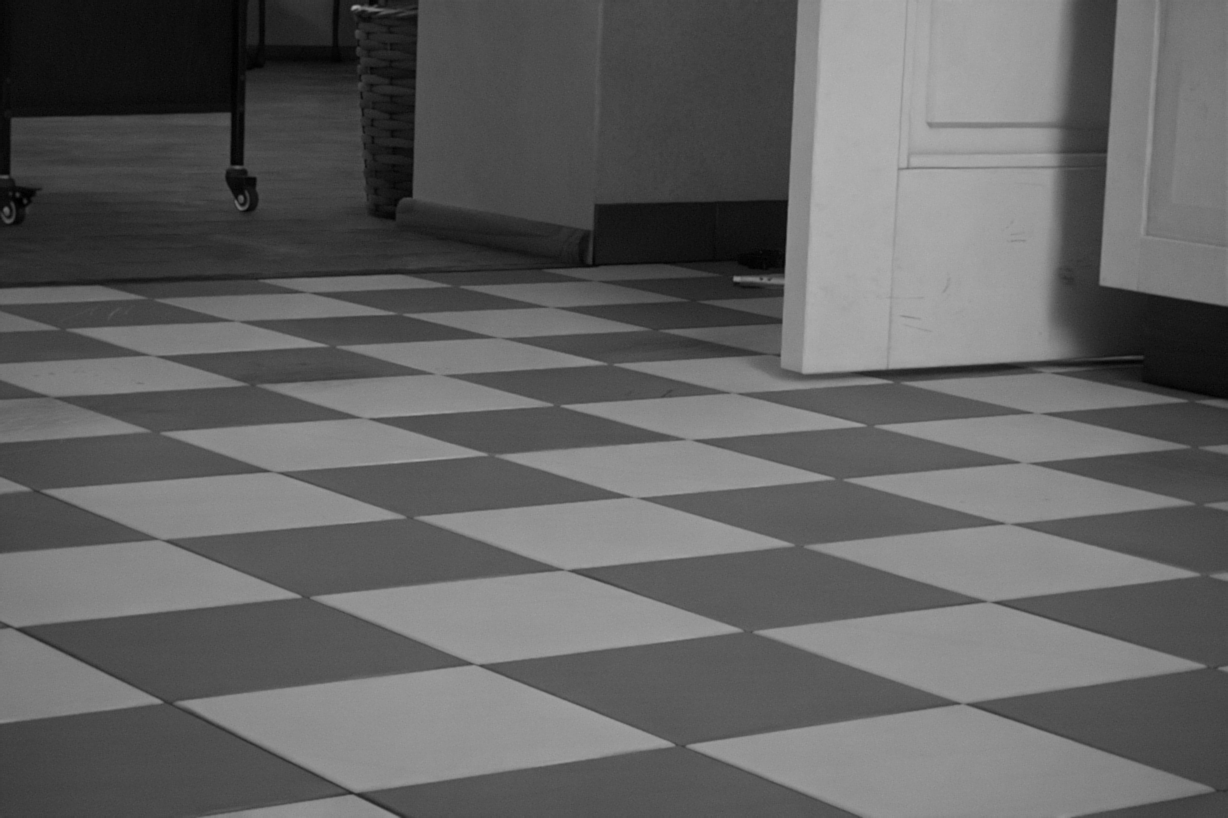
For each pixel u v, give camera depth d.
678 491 2.437
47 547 2.127
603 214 4.014
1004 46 3.132
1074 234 3.215
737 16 4.104
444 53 4.285
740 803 1.571
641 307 3.604
